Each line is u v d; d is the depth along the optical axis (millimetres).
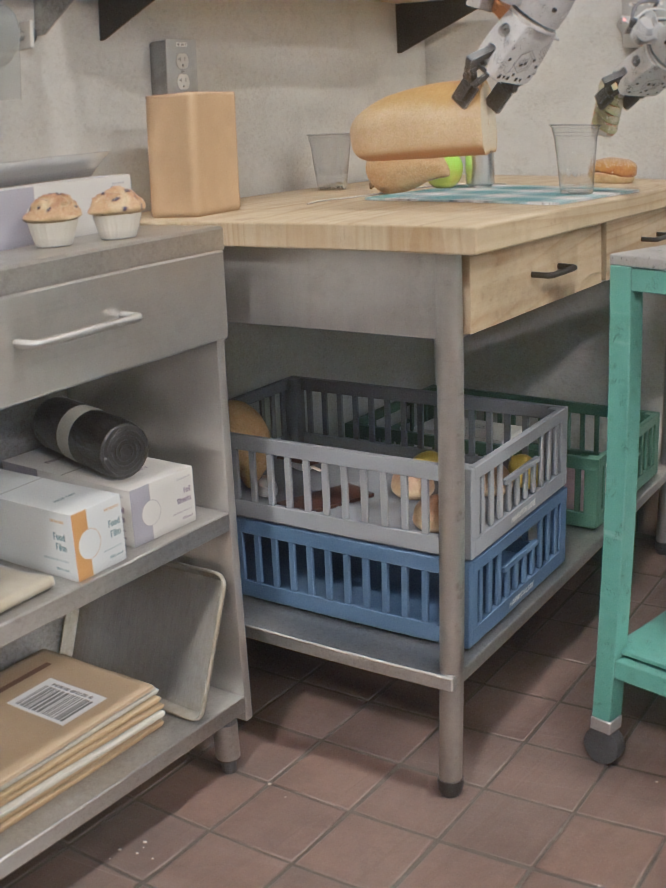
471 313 1484
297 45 2245
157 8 1877
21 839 1365
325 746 1856
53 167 1521
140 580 1783
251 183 2179
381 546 1734
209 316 1527
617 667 1672
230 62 2071
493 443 2241
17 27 1439
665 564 2527
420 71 2689
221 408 1609
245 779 1764
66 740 1485
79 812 1440
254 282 1638
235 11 2060
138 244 1399
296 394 2217
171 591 1745
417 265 1476
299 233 1530
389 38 2547
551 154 2586
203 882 1499
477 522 1651
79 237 1500
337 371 2534
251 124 2153
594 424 2513
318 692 2042
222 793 1725
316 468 2058
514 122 2616
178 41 1876
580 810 1626
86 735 1519
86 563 1421
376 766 1787
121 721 1574
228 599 1703
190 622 1716
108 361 1371
